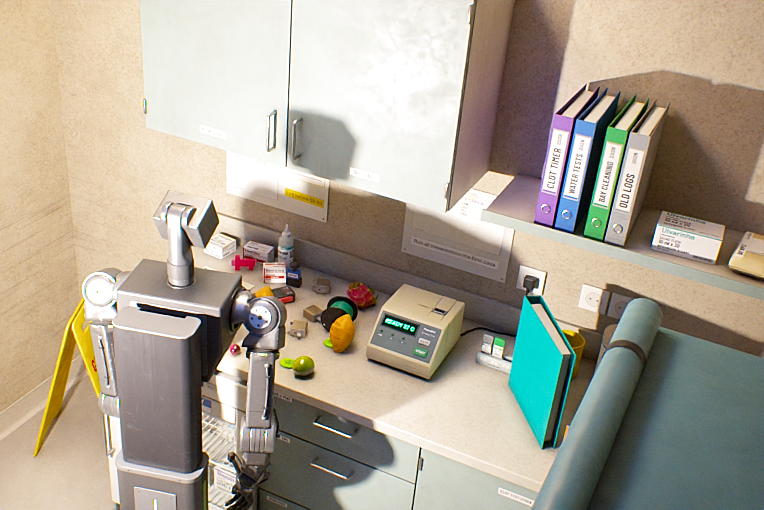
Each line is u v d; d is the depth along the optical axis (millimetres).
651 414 1583
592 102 2456
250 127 2649
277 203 3161
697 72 2377
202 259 3198
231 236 3299
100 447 3625
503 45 2523
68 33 3247
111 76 3246
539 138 2645
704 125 2427
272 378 2287
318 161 2596
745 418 1595
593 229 2368
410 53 2330
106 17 3142
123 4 3087
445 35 2268
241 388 2708
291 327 2838
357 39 2378
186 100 2708
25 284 3517
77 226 3658
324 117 2525
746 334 2627
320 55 2446
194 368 2177
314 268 3195
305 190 3085
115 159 3410
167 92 2726
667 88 2428
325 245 3154
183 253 2214
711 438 1541
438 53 2297
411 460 2575
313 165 2610
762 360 1754
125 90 3245
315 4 2388
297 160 2627
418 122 2405
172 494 2343
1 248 3346
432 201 2490
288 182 3101
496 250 2859
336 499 2781
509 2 2459
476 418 2579
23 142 3293
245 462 2389
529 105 2615
